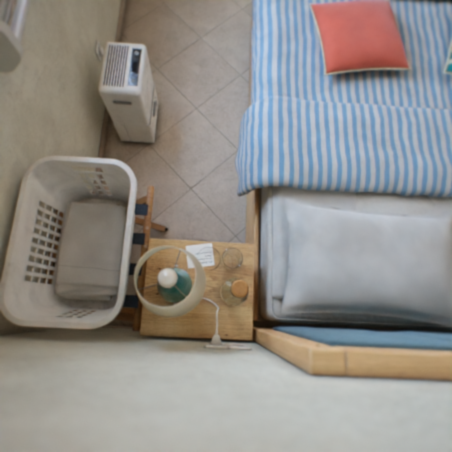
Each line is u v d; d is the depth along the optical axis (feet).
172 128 6.512
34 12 3.667
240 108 6.698
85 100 5.278
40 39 3.823
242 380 1.702
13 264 3.282
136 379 1.608
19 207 3.383
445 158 4.234
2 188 3.268
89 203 4.150
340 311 3.704
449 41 4.862
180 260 3.949
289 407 1.250
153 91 6.004
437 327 3.985
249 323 3.803
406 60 4.489
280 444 0.892
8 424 0.944
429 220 3.934
